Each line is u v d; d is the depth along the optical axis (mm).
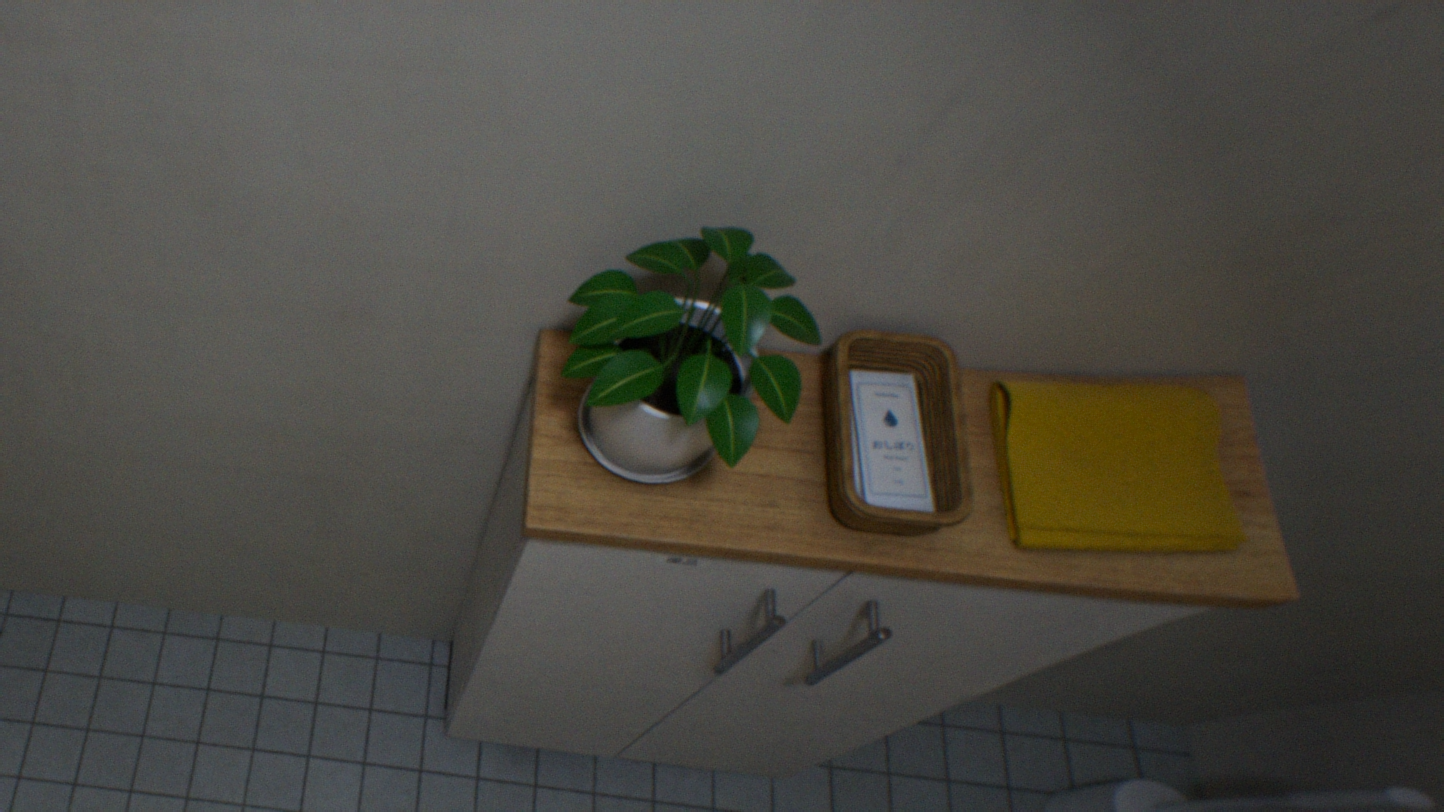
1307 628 1281
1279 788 1540
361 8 614
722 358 711
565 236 777
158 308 934
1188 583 781
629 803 1638
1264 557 788
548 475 828
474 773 1660
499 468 1135
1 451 1266
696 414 675
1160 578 783
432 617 1639
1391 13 612
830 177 689
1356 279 765
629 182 717
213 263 862
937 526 754
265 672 1732
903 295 788
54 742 1695
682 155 688
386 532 1341
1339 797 1286
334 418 1078
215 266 866
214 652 1747
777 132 659
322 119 700
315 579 1544
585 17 600
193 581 1627
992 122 640
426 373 975
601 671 1171
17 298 950
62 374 1069
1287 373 850
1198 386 842
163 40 655
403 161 726
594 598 959
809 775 1648
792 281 705
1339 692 1460
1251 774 1571
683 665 1112
